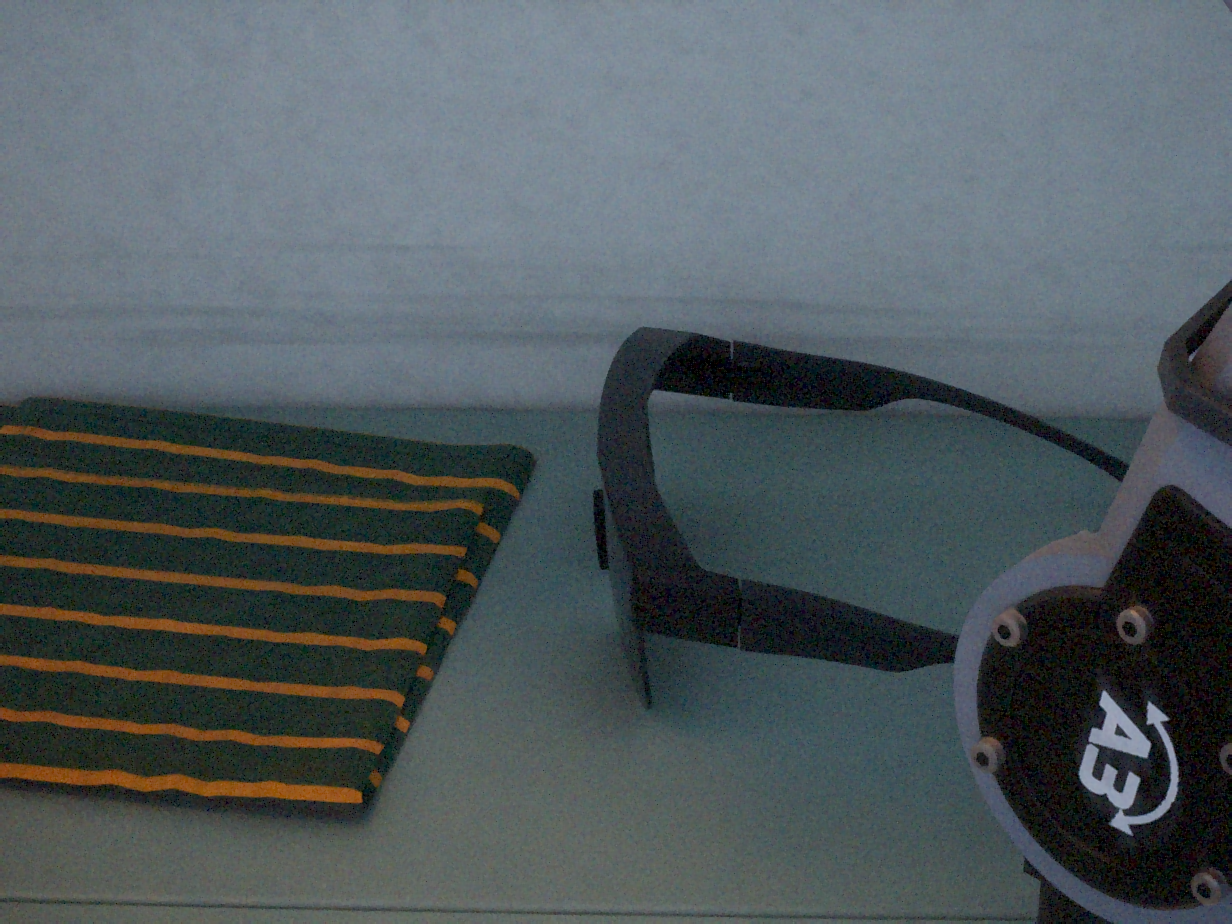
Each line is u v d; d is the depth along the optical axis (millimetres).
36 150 822
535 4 800
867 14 799
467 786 696
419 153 820
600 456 724
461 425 835
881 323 840
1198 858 472
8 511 788
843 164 819
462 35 804
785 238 829
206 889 664
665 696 727
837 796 693
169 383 854
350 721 709
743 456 821
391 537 777
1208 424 443
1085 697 477
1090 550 470
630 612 706
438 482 804
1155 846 478
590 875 669
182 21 804
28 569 764
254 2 801
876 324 840
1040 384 848
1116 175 818
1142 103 808
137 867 671
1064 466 817
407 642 736
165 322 845
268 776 687
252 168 823
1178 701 465
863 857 674
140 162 823
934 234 827
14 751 697
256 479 801
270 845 678
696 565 693
